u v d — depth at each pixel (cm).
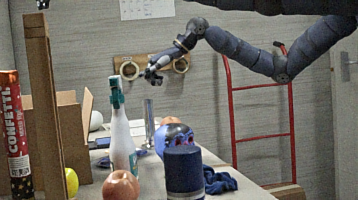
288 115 298.0
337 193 269.8
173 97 281.0
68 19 263.5
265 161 297.9
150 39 274.5
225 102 288.1
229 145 291.6
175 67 277.4
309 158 304.4
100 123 191.1
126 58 270.7
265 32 289.0
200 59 282.0
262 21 287.8
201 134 287.0
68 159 120.3
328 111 303.8
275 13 101.4
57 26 262.6
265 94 293.2
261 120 294.4
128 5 269.4
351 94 263.5
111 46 270.1
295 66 154.3
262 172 298.3
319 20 146.2
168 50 153.9
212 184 107.2
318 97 301.2
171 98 280.8
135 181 100.7
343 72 260.1
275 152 298.8
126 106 275.6
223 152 291.3
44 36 64.9
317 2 96.9
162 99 279.7
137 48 273.4
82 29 265.7
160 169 130.2
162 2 273.4
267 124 295.6
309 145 303.4
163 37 275.9
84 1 264.3
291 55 153.9
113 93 105.0
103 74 270.8
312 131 302.8
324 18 142.7
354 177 269.7
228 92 266.7
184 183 64.6
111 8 267.9
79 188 119.2
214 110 287.2
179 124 130.1
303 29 294.1
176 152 65.1
